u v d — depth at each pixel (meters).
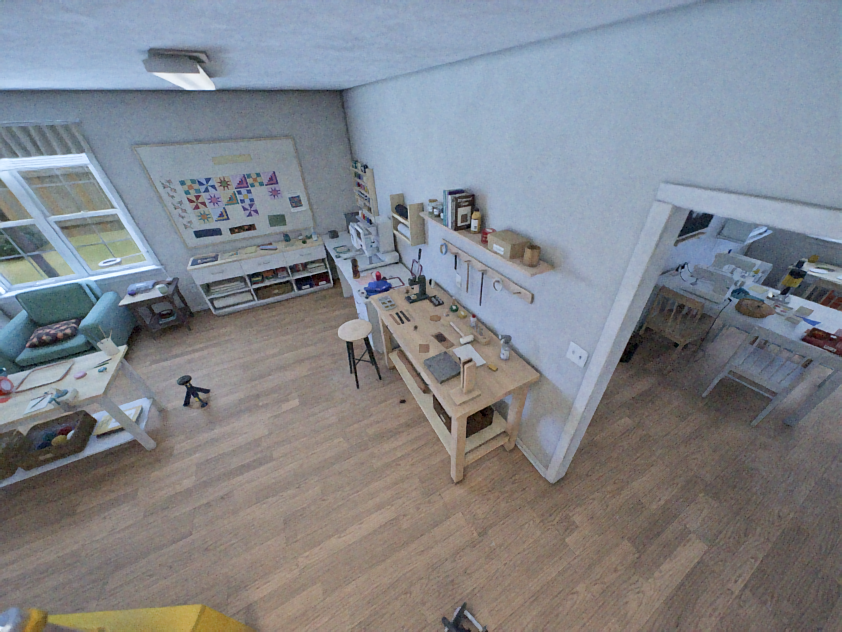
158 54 1.262
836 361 2.186
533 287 1.755
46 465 2.191
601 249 1.305
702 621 1.589
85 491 2.212
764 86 0.769
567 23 1.009
